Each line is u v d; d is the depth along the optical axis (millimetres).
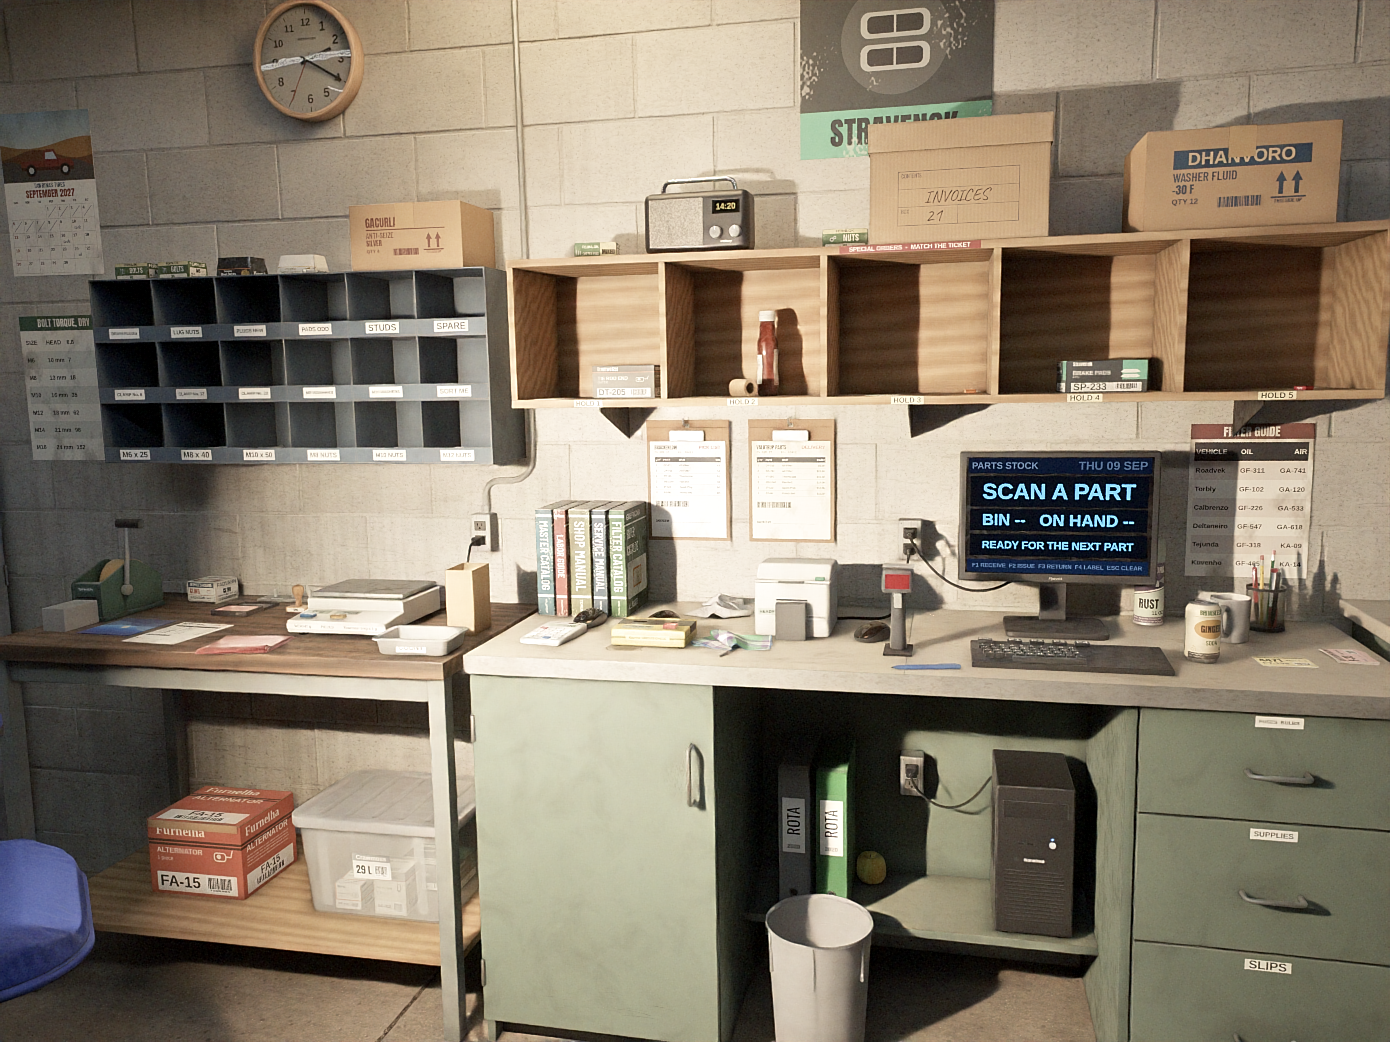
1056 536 2448
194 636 2638
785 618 2412
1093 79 2490
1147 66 2462
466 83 2814
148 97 3018
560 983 2420
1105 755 2362
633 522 2714
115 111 3045
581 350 2832
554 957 2414
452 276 2847
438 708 2396
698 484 2804
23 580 3325
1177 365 2249
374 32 2850
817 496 2740
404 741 3112
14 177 3140
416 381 2948
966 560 2499
